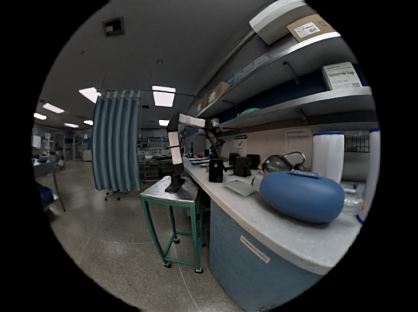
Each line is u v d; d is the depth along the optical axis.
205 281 0.328
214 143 0.596
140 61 1.085
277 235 0.122
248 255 0.175
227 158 1.210
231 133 1.137
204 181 0.469
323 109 0.257
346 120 0.172
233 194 0.328
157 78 1.651
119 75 1.232
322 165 0.177
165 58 1.158
